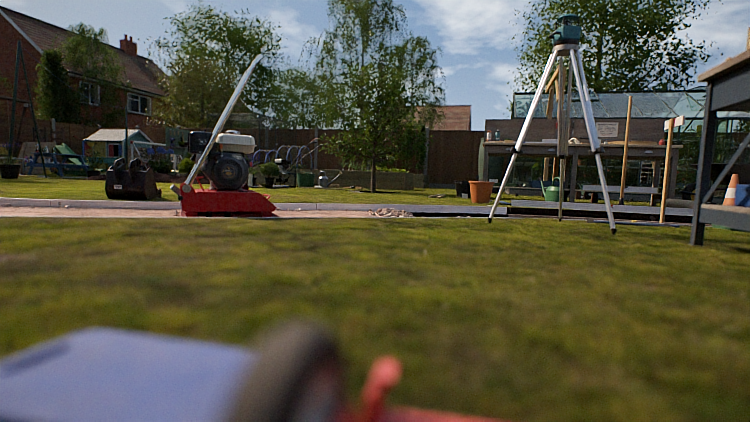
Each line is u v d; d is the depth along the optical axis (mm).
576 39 2455
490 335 718
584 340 706
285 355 250
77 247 1351
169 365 512
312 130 13732
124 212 3023
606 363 626
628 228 2636
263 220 2280
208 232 1791
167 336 659
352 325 755
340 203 3981
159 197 3783
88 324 704
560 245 1814
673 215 4257
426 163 12751
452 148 12536
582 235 2232
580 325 782
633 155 5607
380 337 693
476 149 12350
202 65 17149
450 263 1325
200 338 659
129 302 834
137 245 1417
